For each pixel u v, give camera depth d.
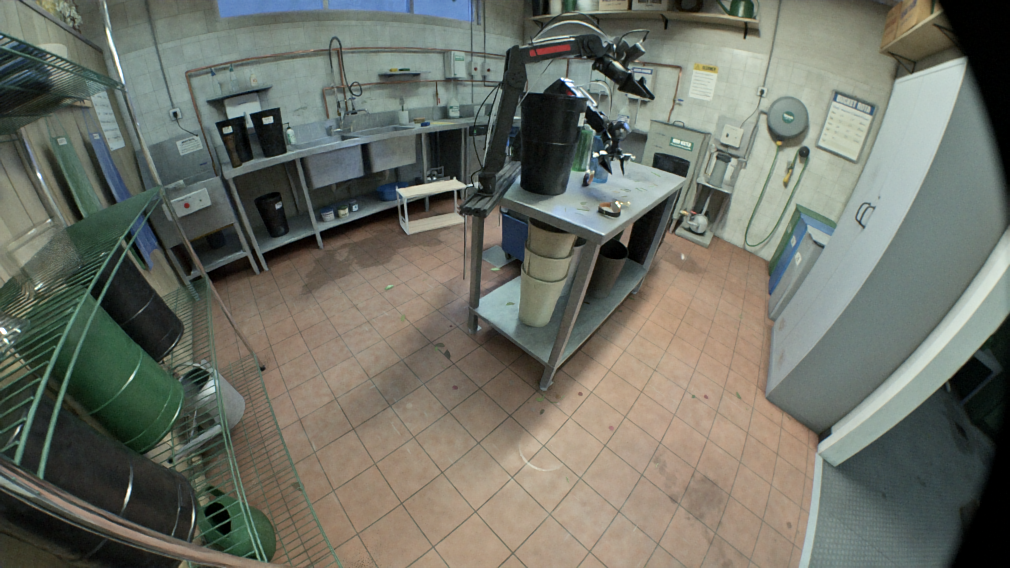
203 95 1.763
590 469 1.009
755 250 2.266
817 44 0.981
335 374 1.462
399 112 2.785
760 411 1.038
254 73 1.919
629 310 1.734
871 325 0.564
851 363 0.662
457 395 1.340
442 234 2.672
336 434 1.197
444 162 3.484
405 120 2.835
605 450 1.061
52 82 0.295
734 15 1.329
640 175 1.312
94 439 0.271
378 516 0.928
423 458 1.107
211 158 2.026
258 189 2.455
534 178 0.999
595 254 0.840
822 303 0.874
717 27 1.613
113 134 1.241
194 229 1.811
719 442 0.979
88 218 0.643
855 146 1.081
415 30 2.505
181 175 1.951
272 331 1.735
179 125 1.733
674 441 1.034
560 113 0.813
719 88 1.914
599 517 0.858
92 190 0.848
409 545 0.846
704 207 2.345
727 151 2.094
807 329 0.940
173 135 1.766
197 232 1.835
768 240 2.112
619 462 1.011
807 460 0.766
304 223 2.607
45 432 0.191
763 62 1.455
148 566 0.270
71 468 0.208
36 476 0.103
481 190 0.930
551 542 0.817
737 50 1.587
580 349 1.513
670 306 1.738
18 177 0.428
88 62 0.911
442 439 1.170
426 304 1.882
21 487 0.086
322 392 1.374
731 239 2.457
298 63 2.086
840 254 0.818
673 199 1.426
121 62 1.232
